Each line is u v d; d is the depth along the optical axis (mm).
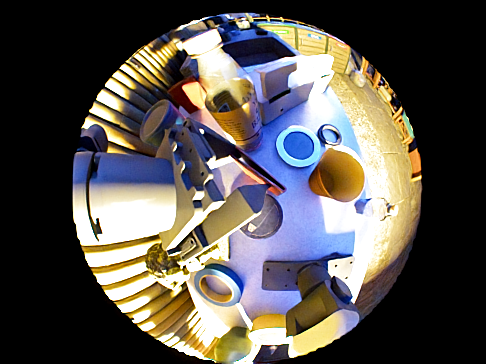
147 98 234
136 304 105
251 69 264
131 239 191
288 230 206
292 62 113
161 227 64
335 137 201
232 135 167
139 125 230
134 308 88
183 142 73
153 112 153
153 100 260
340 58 603
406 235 514
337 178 179
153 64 192
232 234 227
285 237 206
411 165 560
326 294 76
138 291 144
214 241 84
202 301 226
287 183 215
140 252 201
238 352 84
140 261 192
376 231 764
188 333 184
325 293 78
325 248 186
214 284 224
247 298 205
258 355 693
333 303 58
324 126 200
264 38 380
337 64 755
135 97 184
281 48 383
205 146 80
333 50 511
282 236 207
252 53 528
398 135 683
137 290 140
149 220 53
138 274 173
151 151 282
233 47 461
